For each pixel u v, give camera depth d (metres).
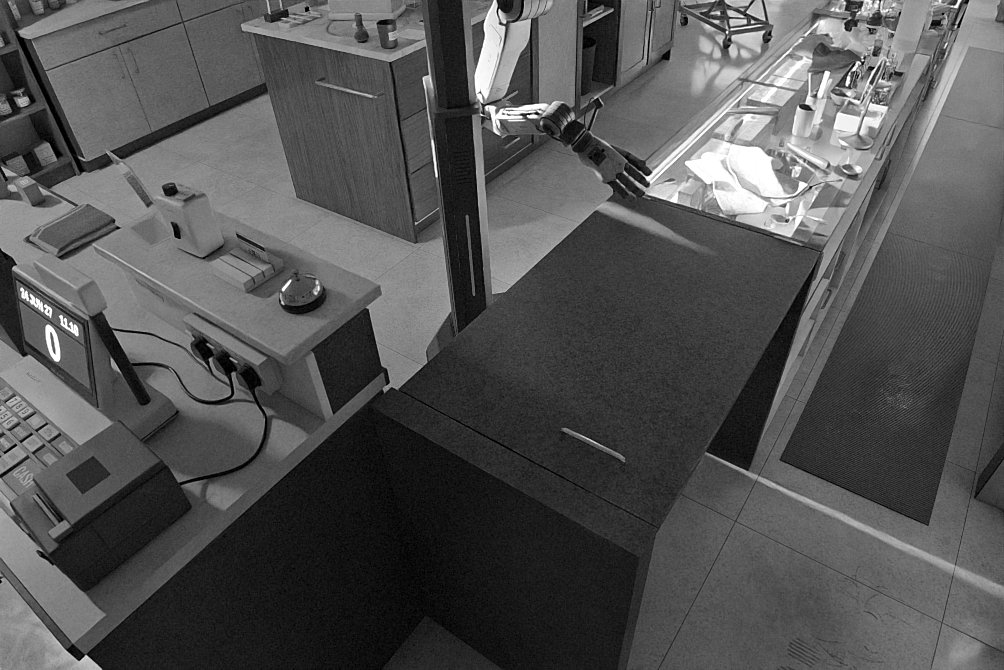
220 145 4.168
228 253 1.216
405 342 2.694
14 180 1.942
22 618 1.857
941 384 2.389
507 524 1.207
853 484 2.088
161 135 4.278
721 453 2.177
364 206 3.291
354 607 1.492
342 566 1.387
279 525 1.165
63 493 0.916
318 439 1.170
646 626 1.787
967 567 1.857
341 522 1.325
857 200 2.146
